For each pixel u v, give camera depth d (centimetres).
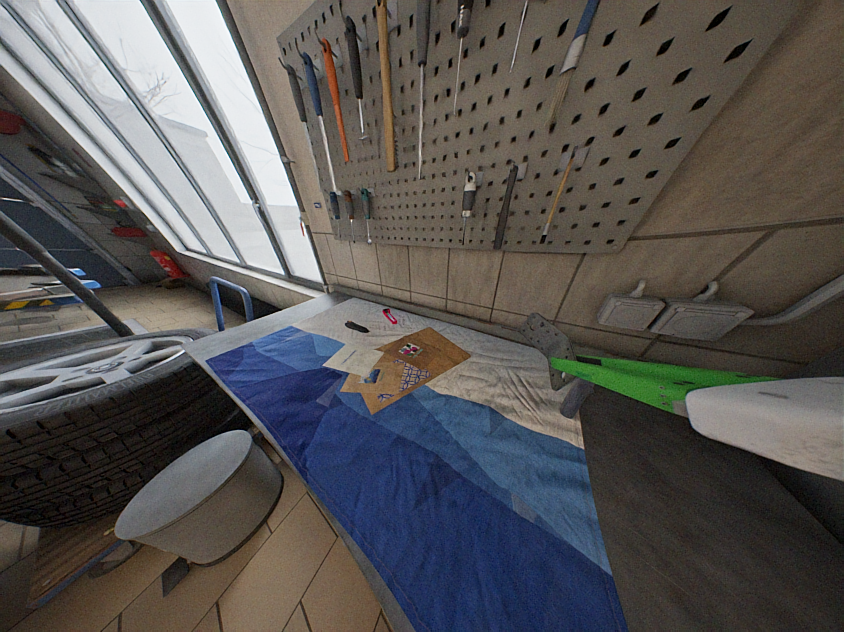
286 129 94.2
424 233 74.5
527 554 30.1
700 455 41.8
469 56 50.2
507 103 49.2
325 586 85.9
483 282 72.1
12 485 80.1
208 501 79.6
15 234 104.7
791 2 35.8
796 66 37.8
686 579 30.5
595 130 44.4
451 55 51.8
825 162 39.3
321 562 90.2
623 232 47.7
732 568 31.8
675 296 50.0
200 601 89.1
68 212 385.7
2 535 118.3
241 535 94.7
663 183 43.2
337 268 120.2
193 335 111.3
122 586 96.7
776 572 32.3
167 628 86.9
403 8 54.2
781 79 38.3
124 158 296.3
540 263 59.8
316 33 61.9
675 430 45.2
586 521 33.0
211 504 80.7
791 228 42.0
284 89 85.8
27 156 366.0
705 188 43.1
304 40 71.0
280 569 90.6
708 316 45.5
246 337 82.8
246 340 80.8
